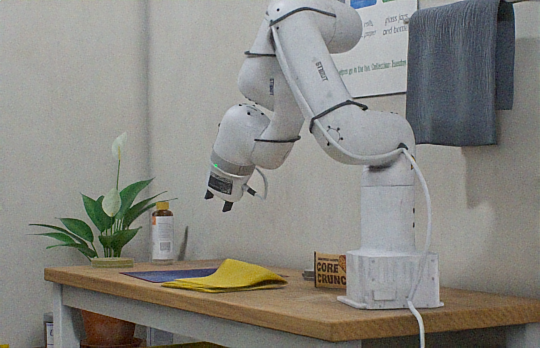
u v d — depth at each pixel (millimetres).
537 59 1715
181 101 2768
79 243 2836
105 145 2874
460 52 1742
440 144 1770
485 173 1818
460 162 1870
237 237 2527
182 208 2766
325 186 2219
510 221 1768
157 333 2614
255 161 1820
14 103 2753
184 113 2754
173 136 2807
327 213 2214
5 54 2743
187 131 2740
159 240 2447
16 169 2754
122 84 2900
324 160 2222
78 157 2837
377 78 2062
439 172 1917
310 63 1588
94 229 2857
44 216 2790
